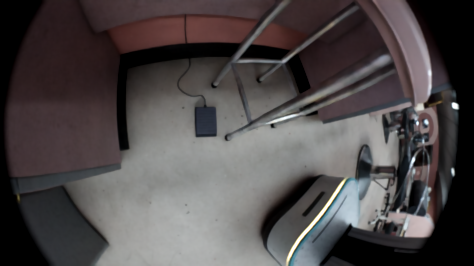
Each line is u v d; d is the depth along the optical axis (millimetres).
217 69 593
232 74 611
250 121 370
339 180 452
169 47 448
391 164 1650
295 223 402
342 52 410
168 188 461
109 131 300
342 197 390
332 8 243
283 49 614
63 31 66
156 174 456
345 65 419
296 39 537
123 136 398
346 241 340
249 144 584
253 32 257
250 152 580
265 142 608
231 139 564
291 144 652
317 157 702
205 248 452
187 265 407
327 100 314
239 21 403
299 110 437
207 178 511
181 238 433
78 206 291
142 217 404
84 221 270
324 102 325
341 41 393
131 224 379
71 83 133
